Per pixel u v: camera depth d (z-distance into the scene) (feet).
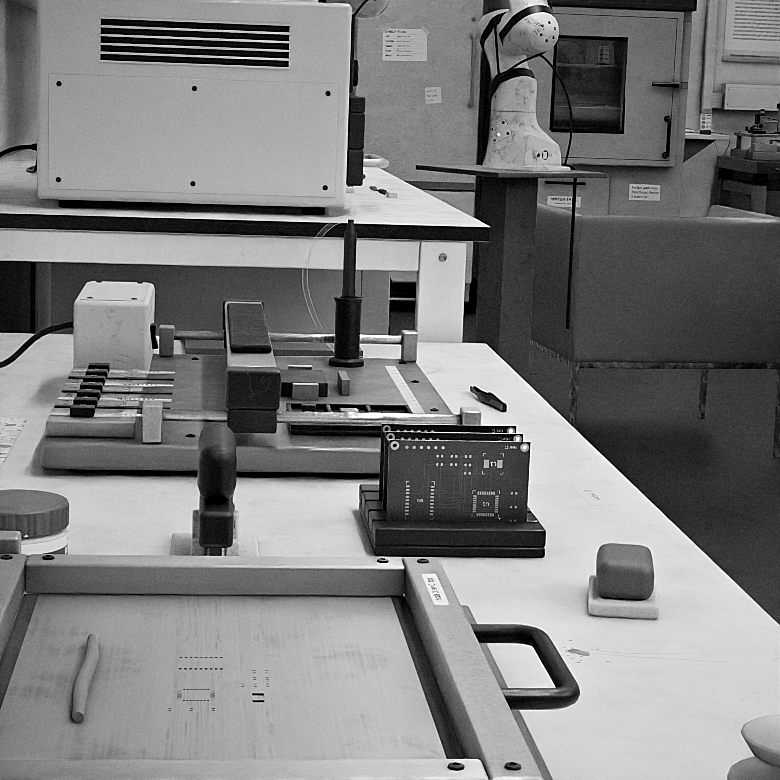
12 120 12.784
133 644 3.009
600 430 19.133
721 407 20.836
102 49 7.541
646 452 18.042
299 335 6.376
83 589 3.285
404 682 2.867
